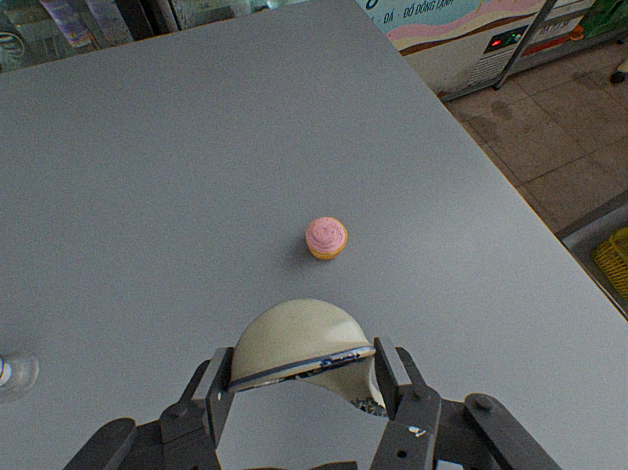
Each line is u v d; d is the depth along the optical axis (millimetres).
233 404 401
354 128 600
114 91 615
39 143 556
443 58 1392
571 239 1187
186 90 624
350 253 493
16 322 431
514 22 1403
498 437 91
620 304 1089
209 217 510
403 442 85
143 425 109
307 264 483
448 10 1178
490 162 579
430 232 514
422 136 599
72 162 543
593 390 425
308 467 377
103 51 660
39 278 458
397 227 516
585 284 488
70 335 427
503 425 95
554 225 1465
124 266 470
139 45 672
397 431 88
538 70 1911
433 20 1185
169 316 443
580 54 1990
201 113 600
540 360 438
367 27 729
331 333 124
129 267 470
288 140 582
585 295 480
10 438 377
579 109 1787
